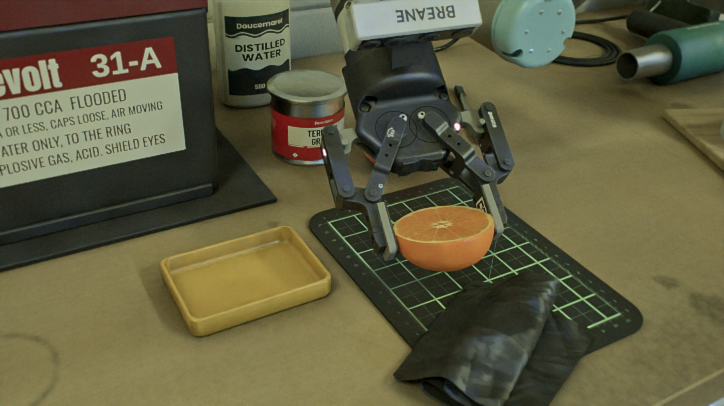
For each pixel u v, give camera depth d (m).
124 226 0.583
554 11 0.506
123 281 0.530
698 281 0.558
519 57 0.516
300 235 0.590
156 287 0.525
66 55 0.510
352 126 0.769
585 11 1.177
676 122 0.791
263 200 0.625
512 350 0.446
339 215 0.613
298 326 0.496
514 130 0.777
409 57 0.500
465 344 0.444
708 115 0.806
